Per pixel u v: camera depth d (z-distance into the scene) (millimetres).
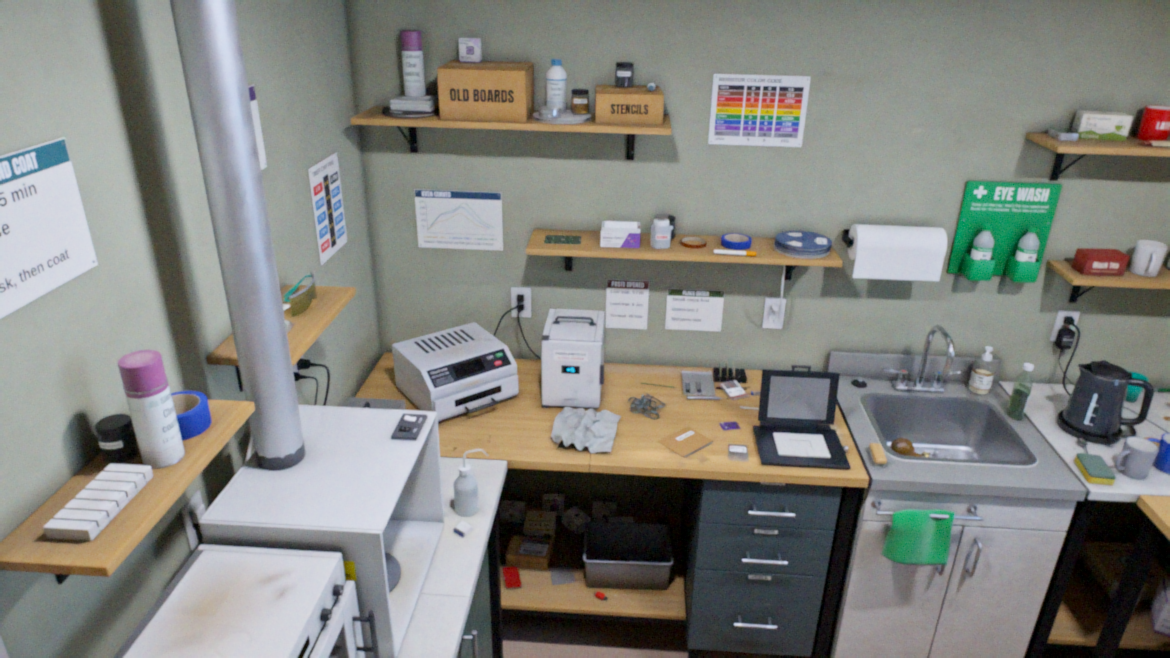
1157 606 2609
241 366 1564
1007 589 2391
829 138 2484
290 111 2057
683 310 2759
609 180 2586
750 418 2518
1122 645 2542
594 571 2681
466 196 2637
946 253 2615
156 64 1479
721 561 2423
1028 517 2278
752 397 2640
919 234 2482
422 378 2420
